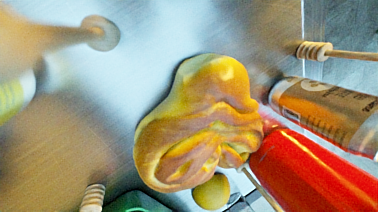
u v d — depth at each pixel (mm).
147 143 121
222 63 119
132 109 139
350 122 115
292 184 174
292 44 169
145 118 135
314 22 165
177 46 128
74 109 122
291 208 173
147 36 117
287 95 162
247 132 152
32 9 90
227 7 127
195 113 114
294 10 150
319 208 149
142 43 118
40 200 149
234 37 141
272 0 138
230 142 141
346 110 119
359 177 151
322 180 158
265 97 193
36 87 107
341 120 120
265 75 176
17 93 82
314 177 163
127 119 142
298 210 166
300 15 155
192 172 131
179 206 238
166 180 128
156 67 129
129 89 130
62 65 107
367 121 108
